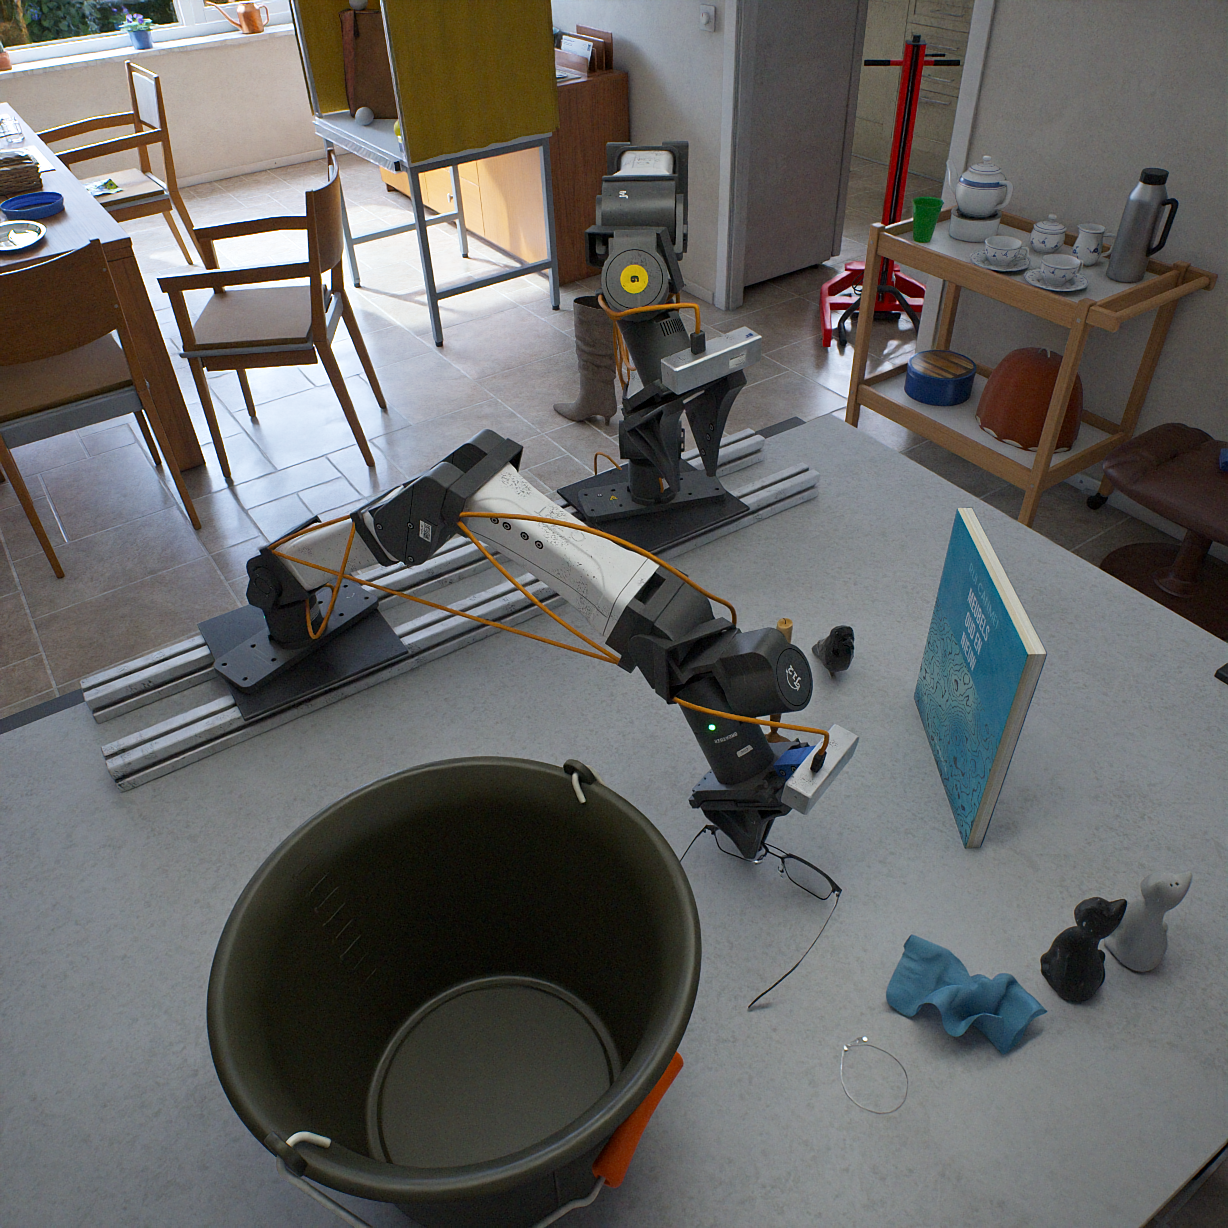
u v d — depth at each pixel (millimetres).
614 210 882
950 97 5018
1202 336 2534
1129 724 1094
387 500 905
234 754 1101
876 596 1278
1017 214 2835
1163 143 2426
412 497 852
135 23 5083
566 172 4094
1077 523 2880
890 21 5139
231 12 5447
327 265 2863
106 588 2785
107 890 968
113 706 1143
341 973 767
